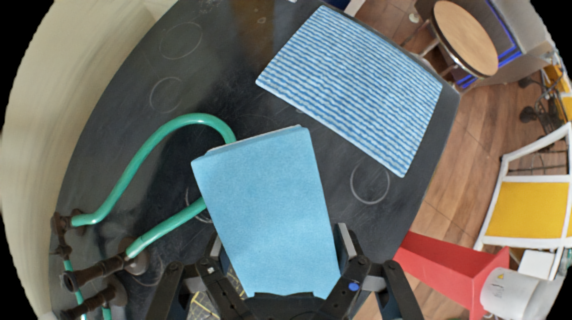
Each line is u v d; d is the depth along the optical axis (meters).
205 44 0.301
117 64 0.499
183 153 0.287
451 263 0.424
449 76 1.217
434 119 0.312
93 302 0.191
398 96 0.307
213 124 0.278
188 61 0.298
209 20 0.306
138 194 0.278
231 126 0.293
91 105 0.484
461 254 0.434
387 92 0.306
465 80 1.010
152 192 0.280
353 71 0.306
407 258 0.620
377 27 1.212
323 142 0.298
